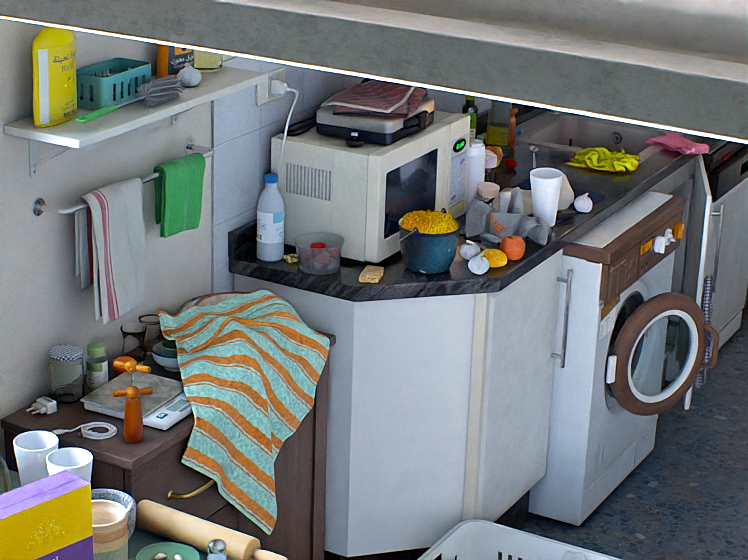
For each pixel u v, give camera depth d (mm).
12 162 3455
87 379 3698
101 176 3730
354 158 4131
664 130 5480
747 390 5794
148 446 3463
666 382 5839
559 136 5603
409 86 4309
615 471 5014
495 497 4501
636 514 4936
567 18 943
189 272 4115
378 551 4380
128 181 3688
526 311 4425
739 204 5822
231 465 3748
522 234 4361
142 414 3541
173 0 994
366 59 940
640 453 5192
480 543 4340
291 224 4282
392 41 928
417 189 4335
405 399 4247
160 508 3206
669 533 4832
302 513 4124
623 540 4788
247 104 4175
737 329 6223
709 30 903
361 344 4158
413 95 4313
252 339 3811
